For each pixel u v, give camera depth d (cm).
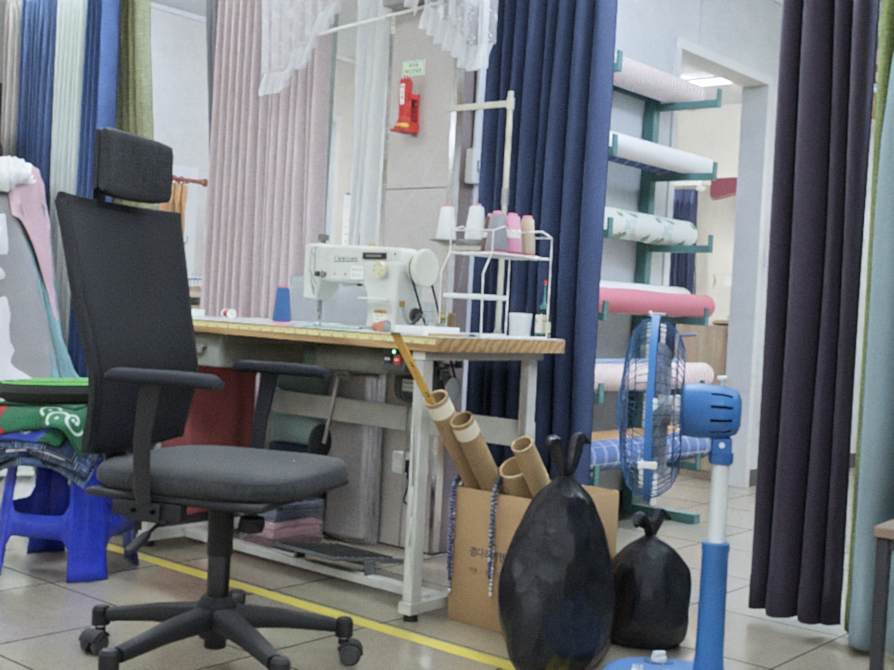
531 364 343.8
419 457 307.5
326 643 285.7
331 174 791.1
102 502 337.6
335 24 451.5
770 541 334.8
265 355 378.9
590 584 266.6
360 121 439.7
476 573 308.1
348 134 800.1
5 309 473.6
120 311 260.9
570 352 362.5
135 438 234.9
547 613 262.1
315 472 249.7
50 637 278.6
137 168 267.4
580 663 267.5
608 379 435.7
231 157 467.4
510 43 379.7
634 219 466.9
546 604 262.1
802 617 322.2
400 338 285.4
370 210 432.1
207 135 708.7
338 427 407.6
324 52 434.7
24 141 566.5
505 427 353.5
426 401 297.8
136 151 266.8
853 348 319.4
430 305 366.3
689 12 526.5
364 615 313.2
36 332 480.3
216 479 234.4
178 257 286.0
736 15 561.3
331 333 326.8
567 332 361.7
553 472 362.5
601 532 275.0
